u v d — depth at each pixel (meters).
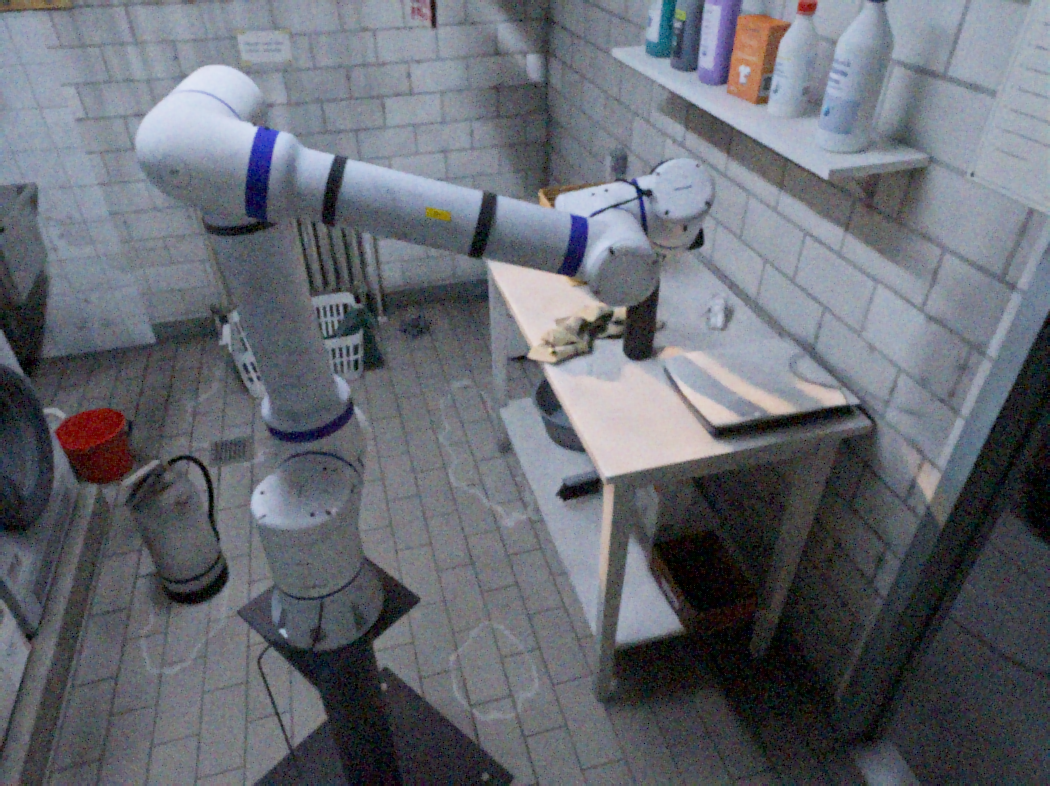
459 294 3.729
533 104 3.274
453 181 3.380
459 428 2.910
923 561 1.467
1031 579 2.282
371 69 3.018
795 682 2.009
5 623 1.851
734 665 2.053
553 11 3.007
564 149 3.162
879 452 1.544
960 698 1.970
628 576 2.027
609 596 1.703
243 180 0.884
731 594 1.972
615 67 2.507
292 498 1.184
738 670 2.040
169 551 2.096
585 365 1.715
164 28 2.756
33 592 2.026
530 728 1.913
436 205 0.943
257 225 1.064
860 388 1.567
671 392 1.625
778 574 1.849
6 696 1.808
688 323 1.860
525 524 2.490
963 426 1.312
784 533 1.785
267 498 1.185
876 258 1.456
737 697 1.976
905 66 1.310
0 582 1.879
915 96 1.300
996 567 2.320
